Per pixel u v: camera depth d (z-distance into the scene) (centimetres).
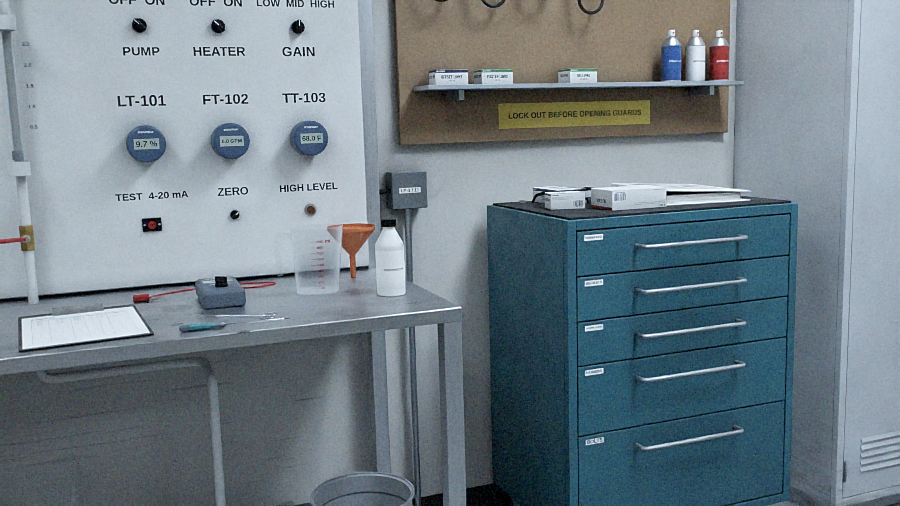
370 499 203.9
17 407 209.6
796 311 256.7
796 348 257.9
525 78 244.6
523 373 229.4
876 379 248.4
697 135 271.2
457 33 235.6
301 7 213.7
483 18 237.8
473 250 248.2
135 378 218.8
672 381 217.5
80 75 197.7
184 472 226.2
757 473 231.4
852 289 240.8
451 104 237.5
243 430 230.5
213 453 195.9
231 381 227.7
